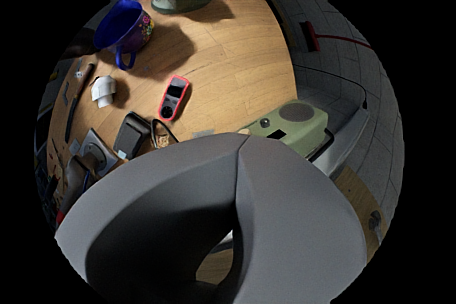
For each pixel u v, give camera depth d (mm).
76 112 135
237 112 305
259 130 277
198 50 189
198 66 213
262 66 241
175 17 117
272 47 208
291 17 331
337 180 218
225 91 264
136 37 84
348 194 169
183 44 172
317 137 234
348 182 188
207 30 161
